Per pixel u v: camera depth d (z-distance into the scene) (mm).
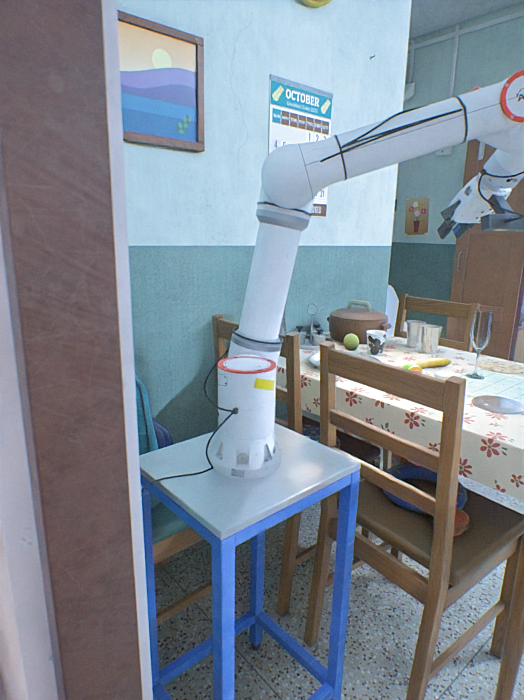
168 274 1572
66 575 472
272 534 1885
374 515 1235
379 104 2084
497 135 870
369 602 1542
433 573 1016
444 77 3376
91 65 390
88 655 509
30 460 448
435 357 1722
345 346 1792
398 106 2173
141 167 1435
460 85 3297
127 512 505
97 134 405
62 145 388
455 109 761
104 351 450
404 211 3791
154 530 1154
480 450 1051
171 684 1244
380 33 1996
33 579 492
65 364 428
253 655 1337
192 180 1558
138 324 1538
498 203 969
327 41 1813
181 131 1481
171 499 853
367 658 1335
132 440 536
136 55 1341
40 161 380
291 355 1261
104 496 482
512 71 3028
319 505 2095
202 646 1211
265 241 955
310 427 1750
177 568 1681
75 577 479
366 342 1889
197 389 1751
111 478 483
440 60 3379
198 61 1459
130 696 561
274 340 1016
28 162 375
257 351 994
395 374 985
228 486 867
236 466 894
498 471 1023
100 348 447
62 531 460
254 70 1626
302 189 815
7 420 442
